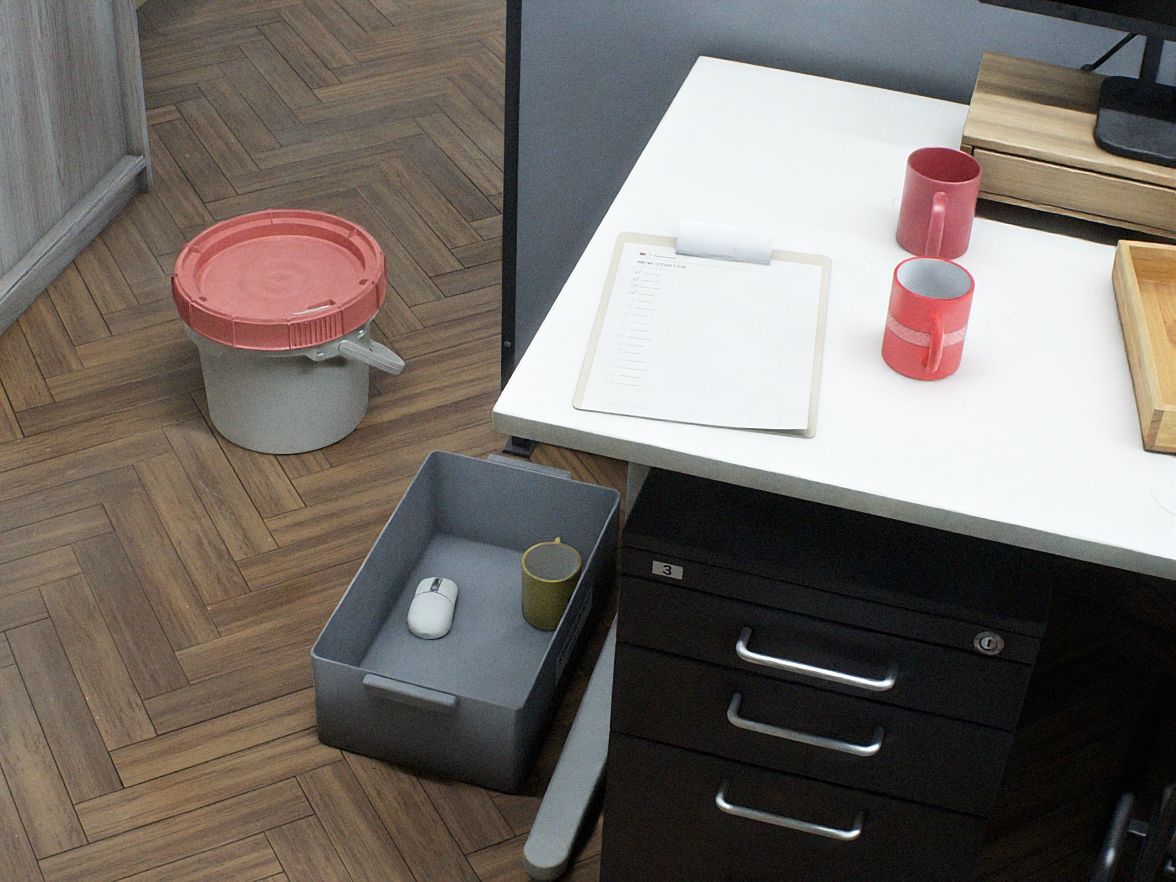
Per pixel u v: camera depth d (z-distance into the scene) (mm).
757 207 2009
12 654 2435
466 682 2427
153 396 2906
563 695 2408
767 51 2299
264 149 3552
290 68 3834
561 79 2414
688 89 2228
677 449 1665
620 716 1926
